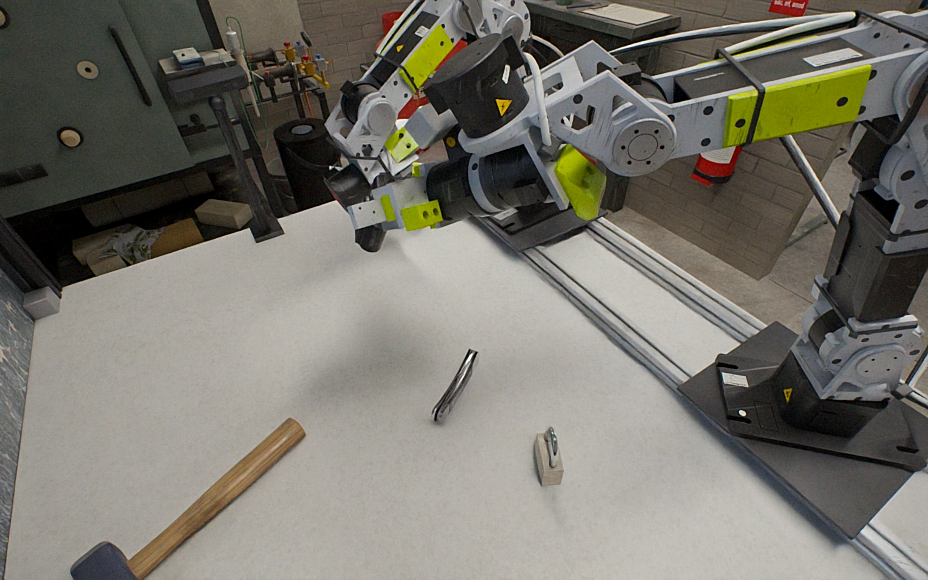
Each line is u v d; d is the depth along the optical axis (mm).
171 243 2086
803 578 490
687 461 589
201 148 1857
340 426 640
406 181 409
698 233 2251
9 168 1454
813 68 311
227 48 2408
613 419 636
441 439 621
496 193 388
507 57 325
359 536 534
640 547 517
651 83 352
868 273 415
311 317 798
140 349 755
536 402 660
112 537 540
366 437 626
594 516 543
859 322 446
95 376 716
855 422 537
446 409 630
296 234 982
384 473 588
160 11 1556
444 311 800
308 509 558
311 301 828
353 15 2695
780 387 593
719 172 1882
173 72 1484
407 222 400
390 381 694
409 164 691
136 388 697
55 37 1351
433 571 505
